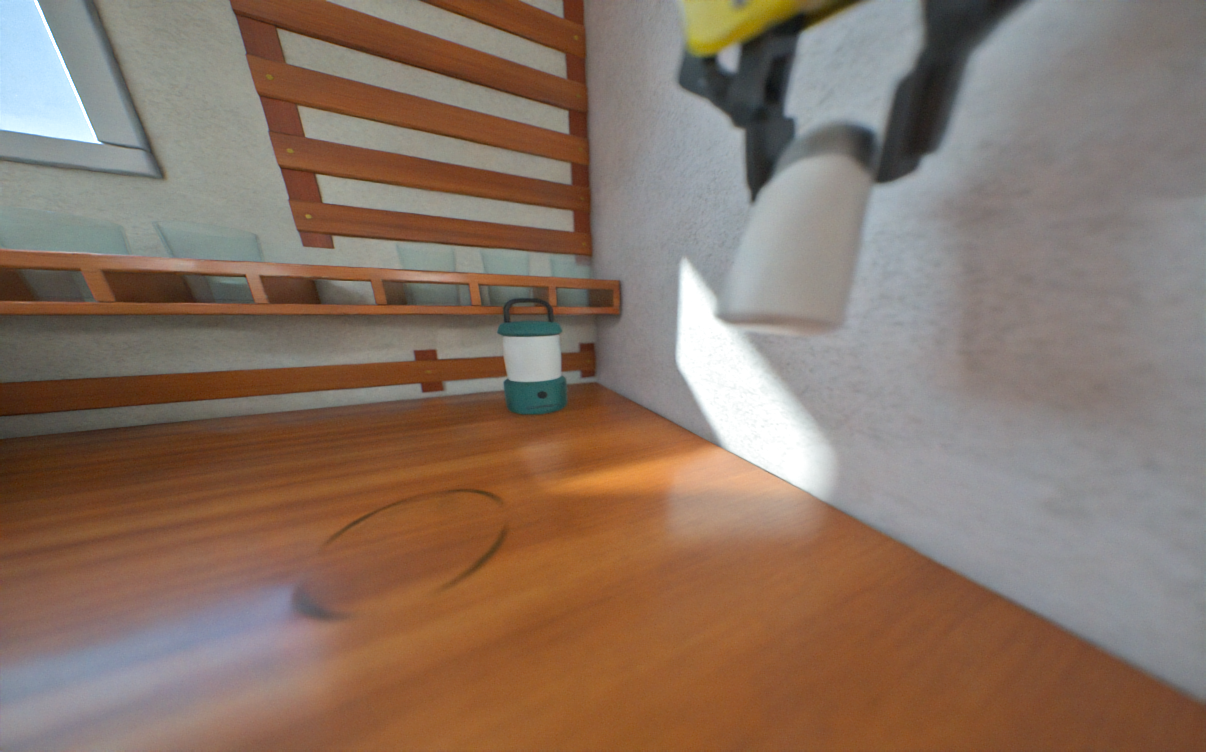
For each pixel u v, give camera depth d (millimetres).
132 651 126
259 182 382
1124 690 112
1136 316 114
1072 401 128
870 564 169
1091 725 102
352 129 404
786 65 130
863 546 182
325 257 425
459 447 321
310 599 149
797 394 241
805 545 183
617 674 117
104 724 103
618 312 495
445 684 114
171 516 211
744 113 136
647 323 434
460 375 532
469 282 396
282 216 398
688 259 336
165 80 334
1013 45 130
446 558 174
